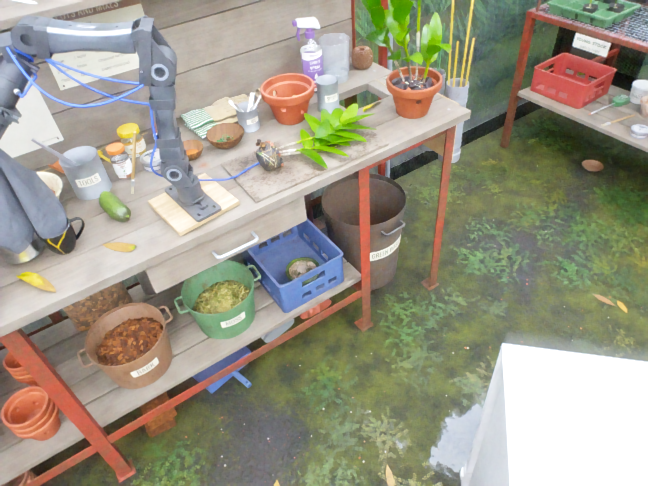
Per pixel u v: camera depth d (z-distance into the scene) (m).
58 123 1.503
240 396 1.879
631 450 0.899
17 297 1.151
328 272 1.813
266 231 1.408
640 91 2.480
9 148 1.461
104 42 1.012
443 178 1.795
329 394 1.859
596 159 2.806
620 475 0.869
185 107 1.704
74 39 0.999
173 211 1.316
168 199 1.356
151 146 1.598
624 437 0.916
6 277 1.202
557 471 0.881
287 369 1.950
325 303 2.128
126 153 1.461
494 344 1.968
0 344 1.964
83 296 1.169
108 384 1.648
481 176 2.766
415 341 2.004
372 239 1.967
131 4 1.435
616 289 2.124
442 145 1.817
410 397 1.828
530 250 2.327
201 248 1.306
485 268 2.265
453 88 1.662
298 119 1.623
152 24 1.032
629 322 2.000
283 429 1.771
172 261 1.275
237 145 1.567
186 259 1.298
